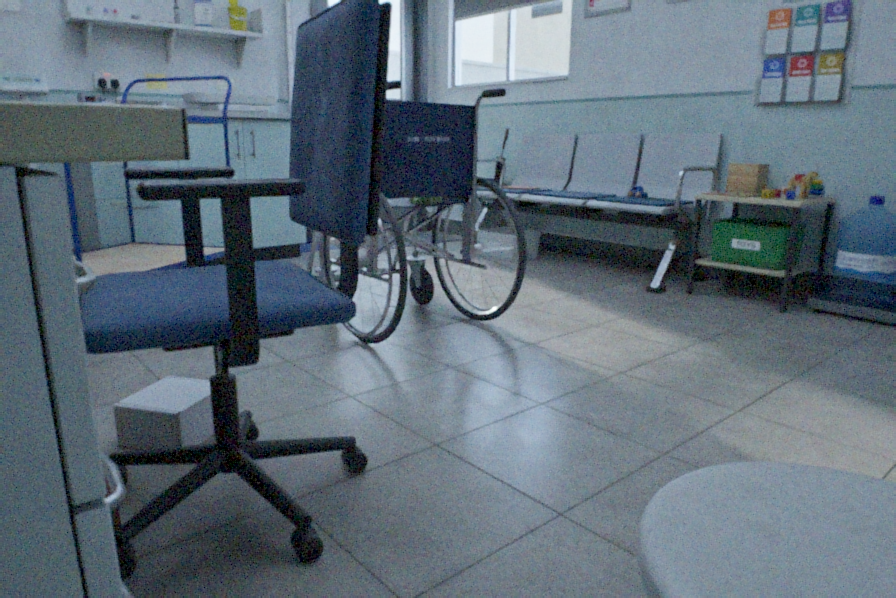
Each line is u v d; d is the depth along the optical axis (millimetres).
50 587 326
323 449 1360
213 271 1264
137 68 3658
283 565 1092
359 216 1073
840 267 2736
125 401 1503
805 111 3025
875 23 2743
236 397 1243
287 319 1030
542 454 1500
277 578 1059
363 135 1045
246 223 914
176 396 1537
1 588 310
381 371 2040
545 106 4243
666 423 1671
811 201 2736
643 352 2248
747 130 3252
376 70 1064
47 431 312
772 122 3150
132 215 3097
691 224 3164
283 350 2237
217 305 1011
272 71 4198
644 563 426
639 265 3870
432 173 2318
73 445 323
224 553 1122
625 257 3938
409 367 2079
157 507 1106
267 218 3803
